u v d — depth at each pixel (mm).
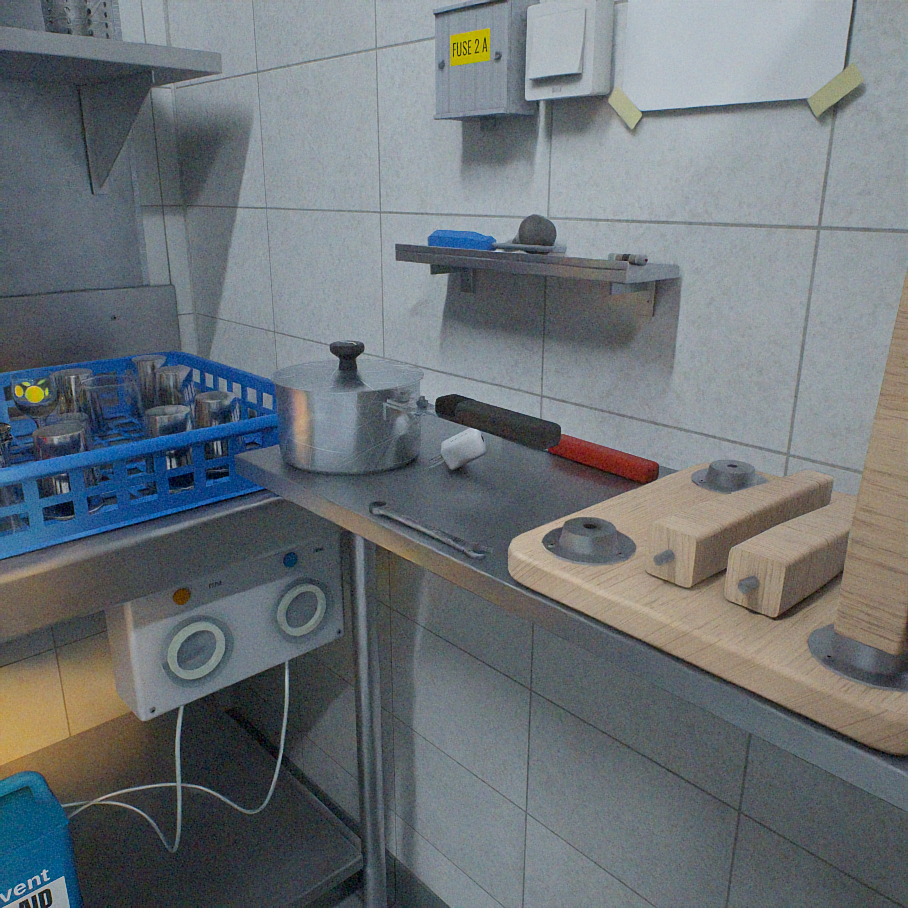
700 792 900
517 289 944
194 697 1013
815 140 667
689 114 743
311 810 1360
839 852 788
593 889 1066
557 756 1064
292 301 1309
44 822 1019
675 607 503
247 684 1768
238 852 1273
